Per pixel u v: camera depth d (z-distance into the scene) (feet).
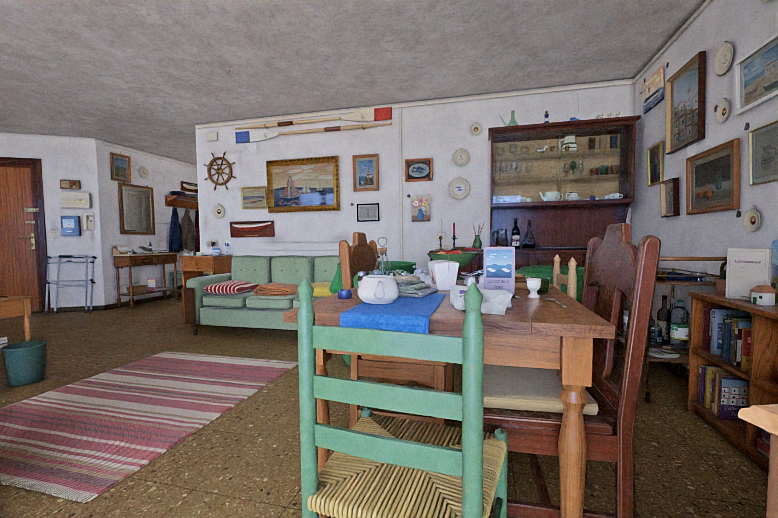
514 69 10.603
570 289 4.908
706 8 7.587
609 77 11.184
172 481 4.819
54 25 8.268
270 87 11.673
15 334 12.855
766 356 4.998
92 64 10.074
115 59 9.813
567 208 11.841
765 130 5.887
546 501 3.519
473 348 1.995
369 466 2.705
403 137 13.130
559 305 3.658
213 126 14.992
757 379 5.031
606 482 4.717
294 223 14.391
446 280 4.886
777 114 5.724
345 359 9.390
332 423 6.322
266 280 13.401
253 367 9.162
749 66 6.262
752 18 6.273
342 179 13.793
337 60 9.981
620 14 8.061
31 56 9.616
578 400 2.976
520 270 9.259
